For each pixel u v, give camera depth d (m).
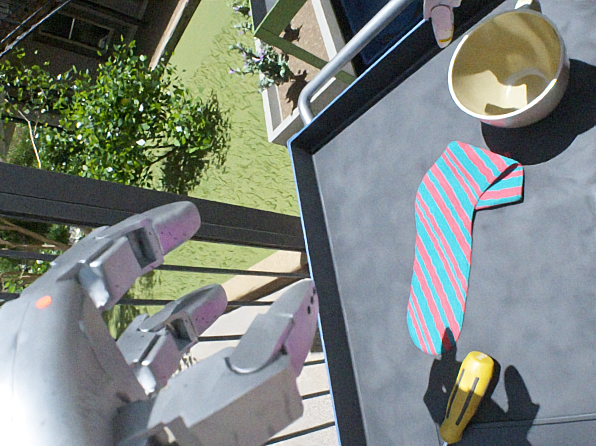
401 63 0.463
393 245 0.457
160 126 2.653
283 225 1.503
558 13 0.315
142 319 0.189
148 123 2.662
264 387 0.101
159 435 0.100
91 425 0.080
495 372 0.328
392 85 0.495
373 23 0.472
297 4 0.685
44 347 0.090
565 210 0.299
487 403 0.327
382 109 0.505
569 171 0.299
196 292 0.208
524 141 0.338
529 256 0.320
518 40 0.316
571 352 0.275
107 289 0.142
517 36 0.312
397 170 0.469
